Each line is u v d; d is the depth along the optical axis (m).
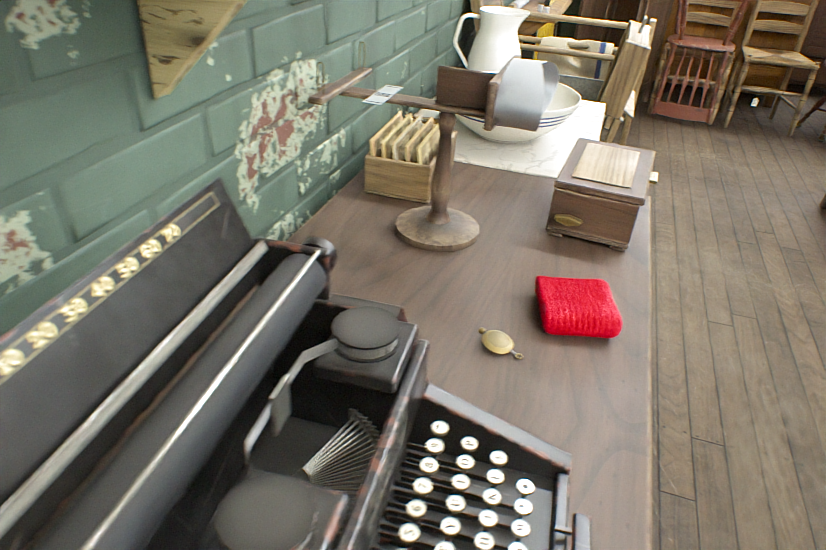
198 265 0.427
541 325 0.795
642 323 0.813
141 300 0.376
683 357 1.941
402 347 0.483
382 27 1.218
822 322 2.153
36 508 0.295
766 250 2.582
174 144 0.693
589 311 0.762
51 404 0.311
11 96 0.491
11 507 0.277
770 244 2.630
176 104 0.677
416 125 1.171
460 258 0.927
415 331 0.503
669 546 1.369
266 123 0.873
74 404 0.323
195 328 0.413
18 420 0.295
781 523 1.438
